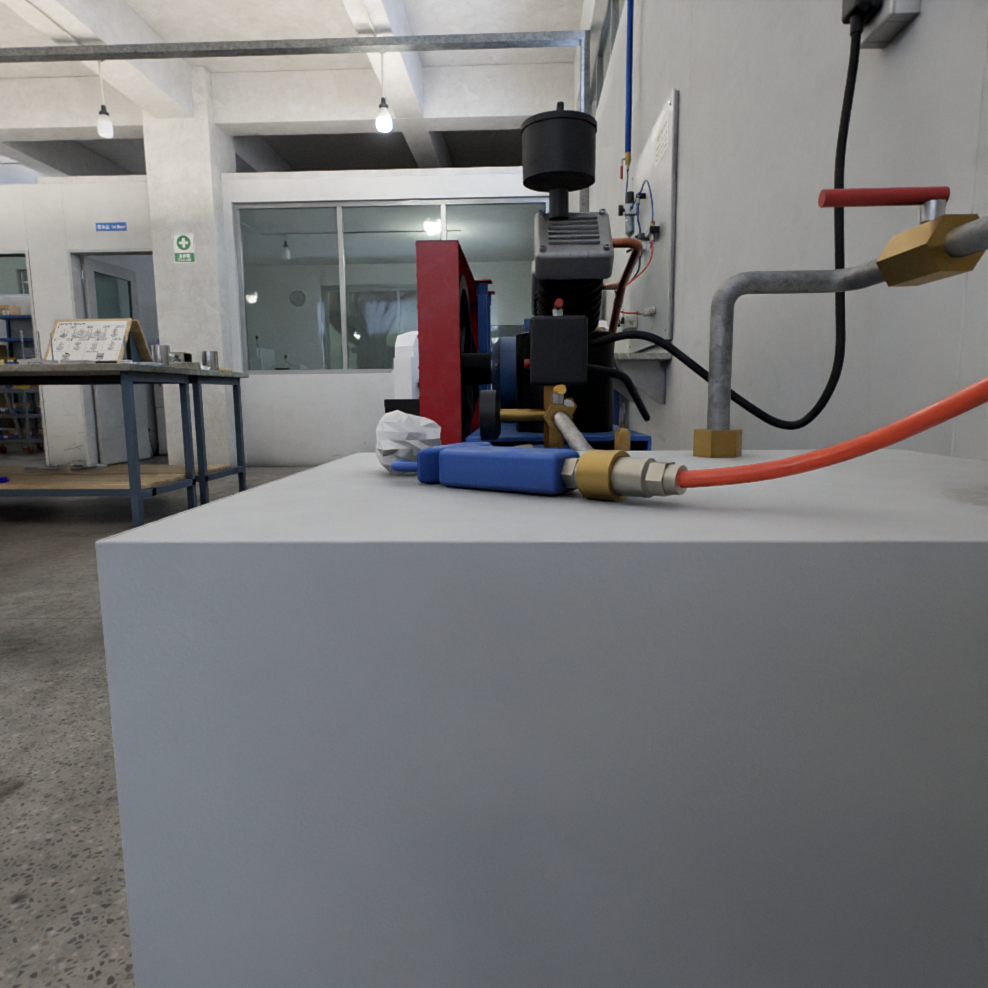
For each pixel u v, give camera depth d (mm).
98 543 253
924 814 255
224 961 275
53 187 6524
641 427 2701
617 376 968
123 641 258
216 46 4767
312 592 253
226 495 4828
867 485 384
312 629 255
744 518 286
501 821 262
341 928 271
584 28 5100
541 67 6132
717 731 254
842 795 255
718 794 257
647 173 2439
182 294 6404
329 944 272
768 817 258
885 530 259
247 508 325
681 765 256
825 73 1052
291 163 8683
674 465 313
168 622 257
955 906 259
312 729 260
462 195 6384
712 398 565
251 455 6801
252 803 265
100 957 839
